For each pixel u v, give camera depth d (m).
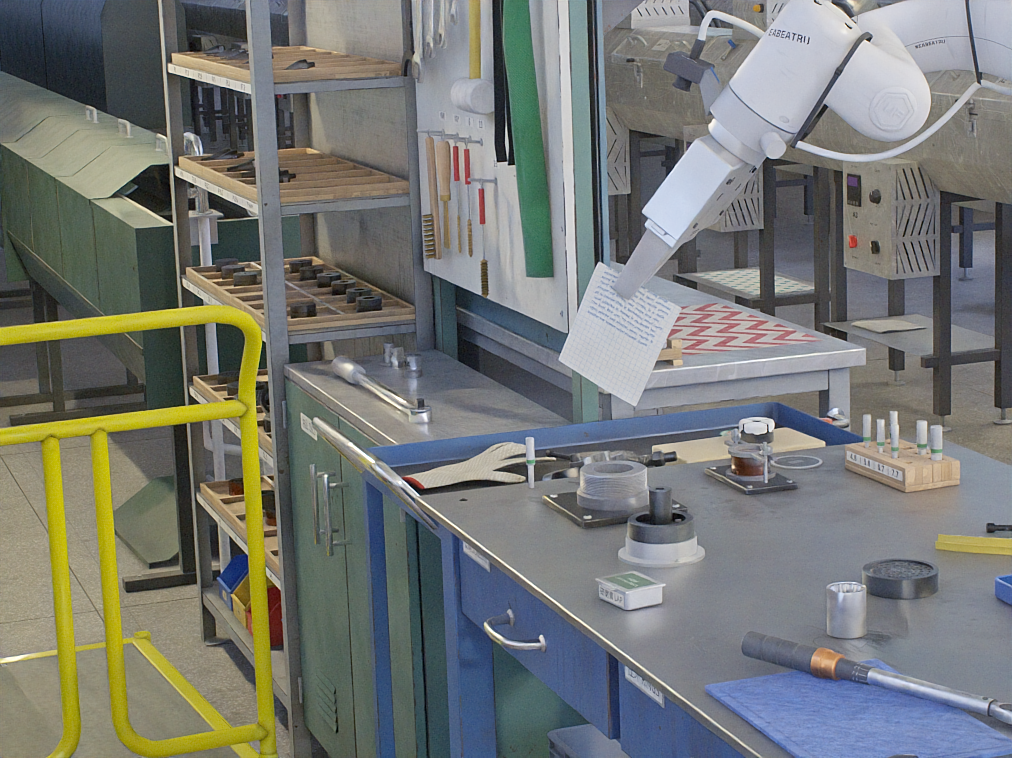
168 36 4.953
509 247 3.843
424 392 3.966
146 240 5.329
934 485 2.916
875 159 2.056
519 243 3.793
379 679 3.523
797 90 1.989
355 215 4.794
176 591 5.602
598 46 3.592
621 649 2.333
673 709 2.293
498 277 3.913
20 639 5.271
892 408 7.302
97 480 3.215
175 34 4.957
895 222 6.761
